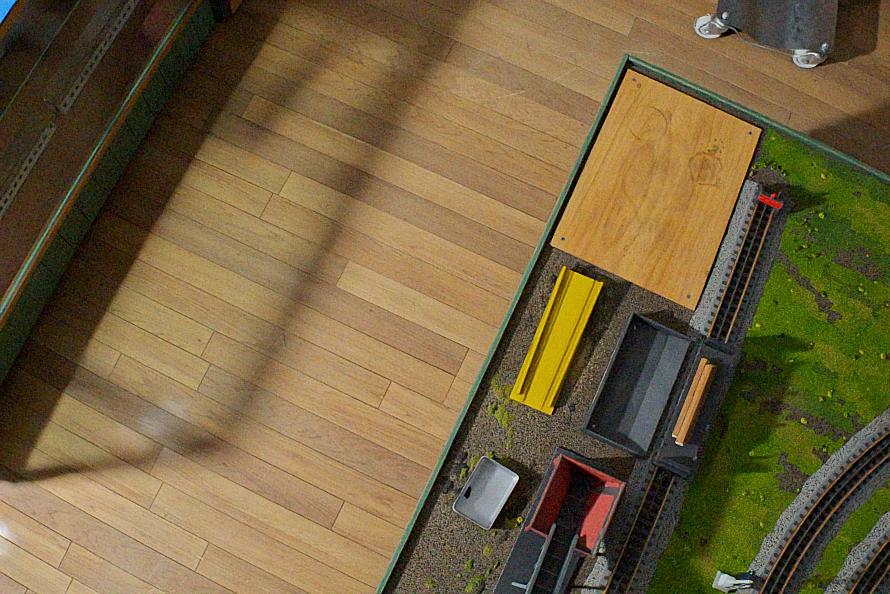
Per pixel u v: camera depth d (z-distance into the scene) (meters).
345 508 2.426
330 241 2.628
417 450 2.474
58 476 2.419
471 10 2.853
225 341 2.539
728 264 1.787
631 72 1.901
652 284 1.774
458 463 1.673
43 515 2.388
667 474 1.641
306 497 2.430
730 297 1.768
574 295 1.750
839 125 2.789
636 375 1.725
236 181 2.670
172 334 2.539
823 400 1.722
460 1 2.861
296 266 2.605
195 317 2.555
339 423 2.488
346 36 2.814
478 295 2.598
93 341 2.526
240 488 2.430
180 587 2.352
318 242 2.627
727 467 1.685
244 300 2.573
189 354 2.525
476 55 2.809
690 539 1.646
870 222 1.832
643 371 1.727
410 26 2.830
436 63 2.796
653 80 1.897
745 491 1.671
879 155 2.766
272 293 2.581
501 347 1.736
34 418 2.460
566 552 1.561
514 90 2.779
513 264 2.626
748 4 2.767
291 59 2.787
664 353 1.736
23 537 2.369
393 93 2.763
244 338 2.543
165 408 2.482
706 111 1.882
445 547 1.632
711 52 2.843
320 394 2.508
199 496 2.420
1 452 2.431
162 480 2.428
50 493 2.405
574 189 1.823
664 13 2.876
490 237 2.646
